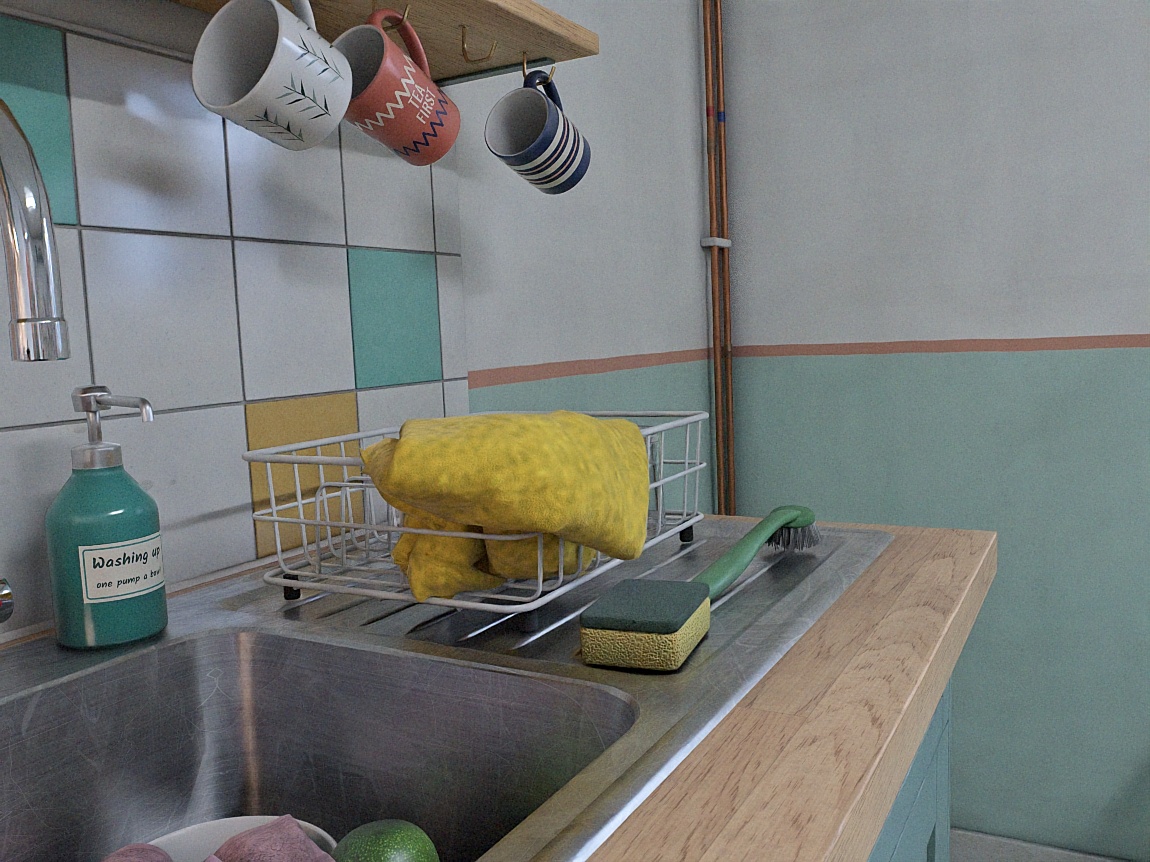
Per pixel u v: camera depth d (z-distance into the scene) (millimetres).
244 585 820
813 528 884
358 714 652
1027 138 1653
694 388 1857
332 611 747
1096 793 1716
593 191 1489
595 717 558
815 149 1837
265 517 750
